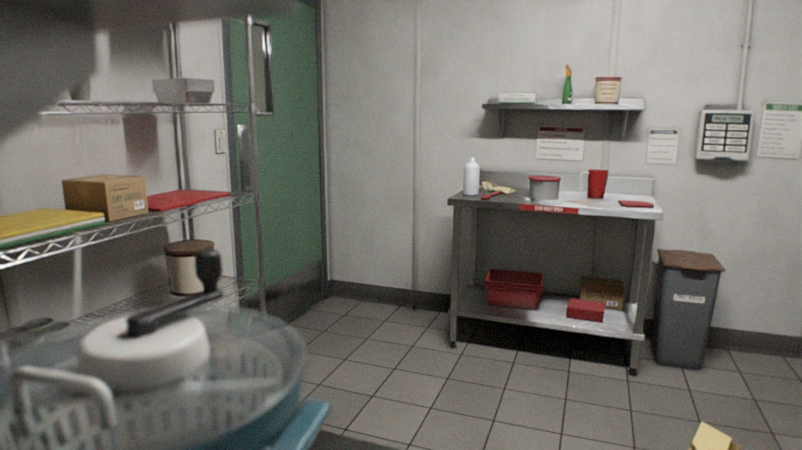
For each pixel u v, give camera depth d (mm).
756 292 2910
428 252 3591
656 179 2983
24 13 207
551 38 3029
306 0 3266
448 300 3610
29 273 1747
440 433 2225
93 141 1945
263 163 3004
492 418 2336
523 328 3331
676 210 2978
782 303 2872
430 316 3529
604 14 2901
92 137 1940
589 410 2393
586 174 3117
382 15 3361
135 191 1719
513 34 3100
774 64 2655
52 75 221
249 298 2979
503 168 3289
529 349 3030
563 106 2874
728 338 3013
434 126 3392
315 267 3689
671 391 2548
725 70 2744
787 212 2774
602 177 2837
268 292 3157
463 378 2696
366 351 3003
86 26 234
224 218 2714
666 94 2873
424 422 2306
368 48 3441
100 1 193
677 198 2963
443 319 3477
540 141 3169
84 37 234
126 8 207
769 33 2634
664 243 3038
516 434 2216
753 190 2813
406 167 3520
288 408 492
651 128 2932
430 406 2435
